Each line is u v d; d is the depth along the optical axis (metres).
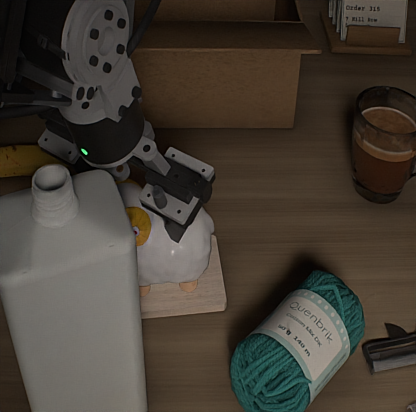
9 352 0.557
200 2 0.896
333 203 0.697
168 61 0.725
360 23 0.905
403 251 0.650
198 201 0.484
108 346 0.441
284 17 0.818
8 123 0.782
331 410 0.526
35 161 0.699
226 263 0.636
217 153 0.750
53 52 0.384
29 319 0.397
